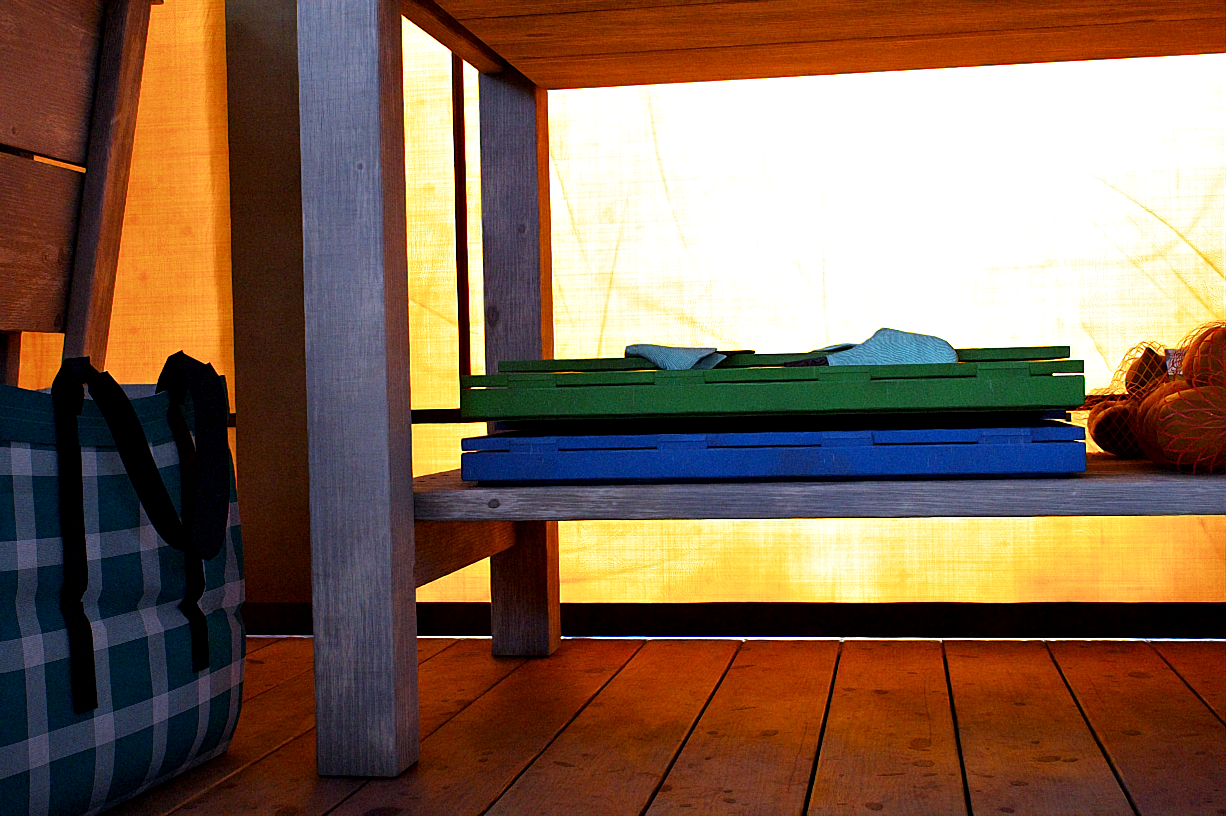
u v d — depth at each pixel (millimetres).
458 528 1657
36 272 1876
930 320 1960
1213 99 1897
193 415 1362
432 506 1391
